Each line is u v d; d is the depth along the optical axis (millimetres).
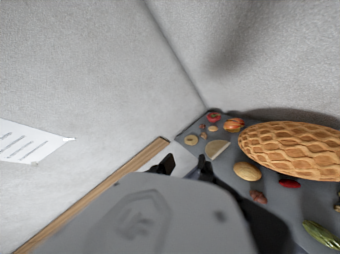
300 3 148
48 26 245
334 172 181
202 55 336
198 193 55
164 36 366
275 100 311
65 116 349
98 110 387
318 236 178
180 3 245
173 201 52
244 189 293
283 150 220
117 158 545
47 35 251
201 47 312
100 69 330
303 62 200
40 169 396
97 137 437
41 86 288
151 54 375
